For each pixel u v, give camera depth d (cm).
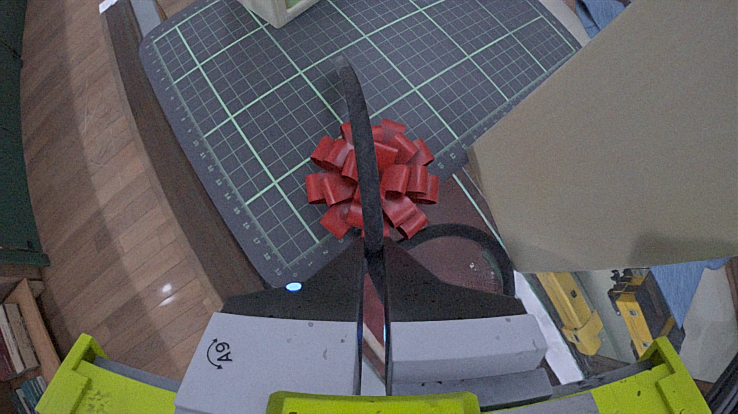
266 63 18.0
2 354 62.8
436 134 17.9
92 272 98.3
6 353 65.5
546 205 12.5
